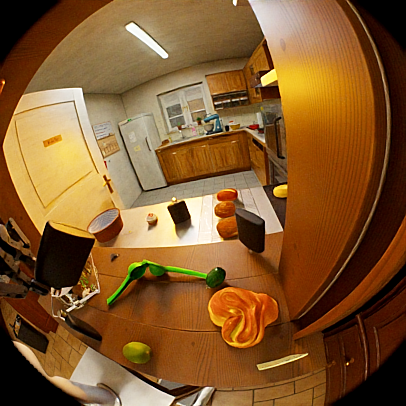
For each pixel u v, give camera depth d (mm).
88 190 1009
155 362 180
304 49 71
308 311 183
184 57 1998
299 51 79
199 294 343
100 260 507
